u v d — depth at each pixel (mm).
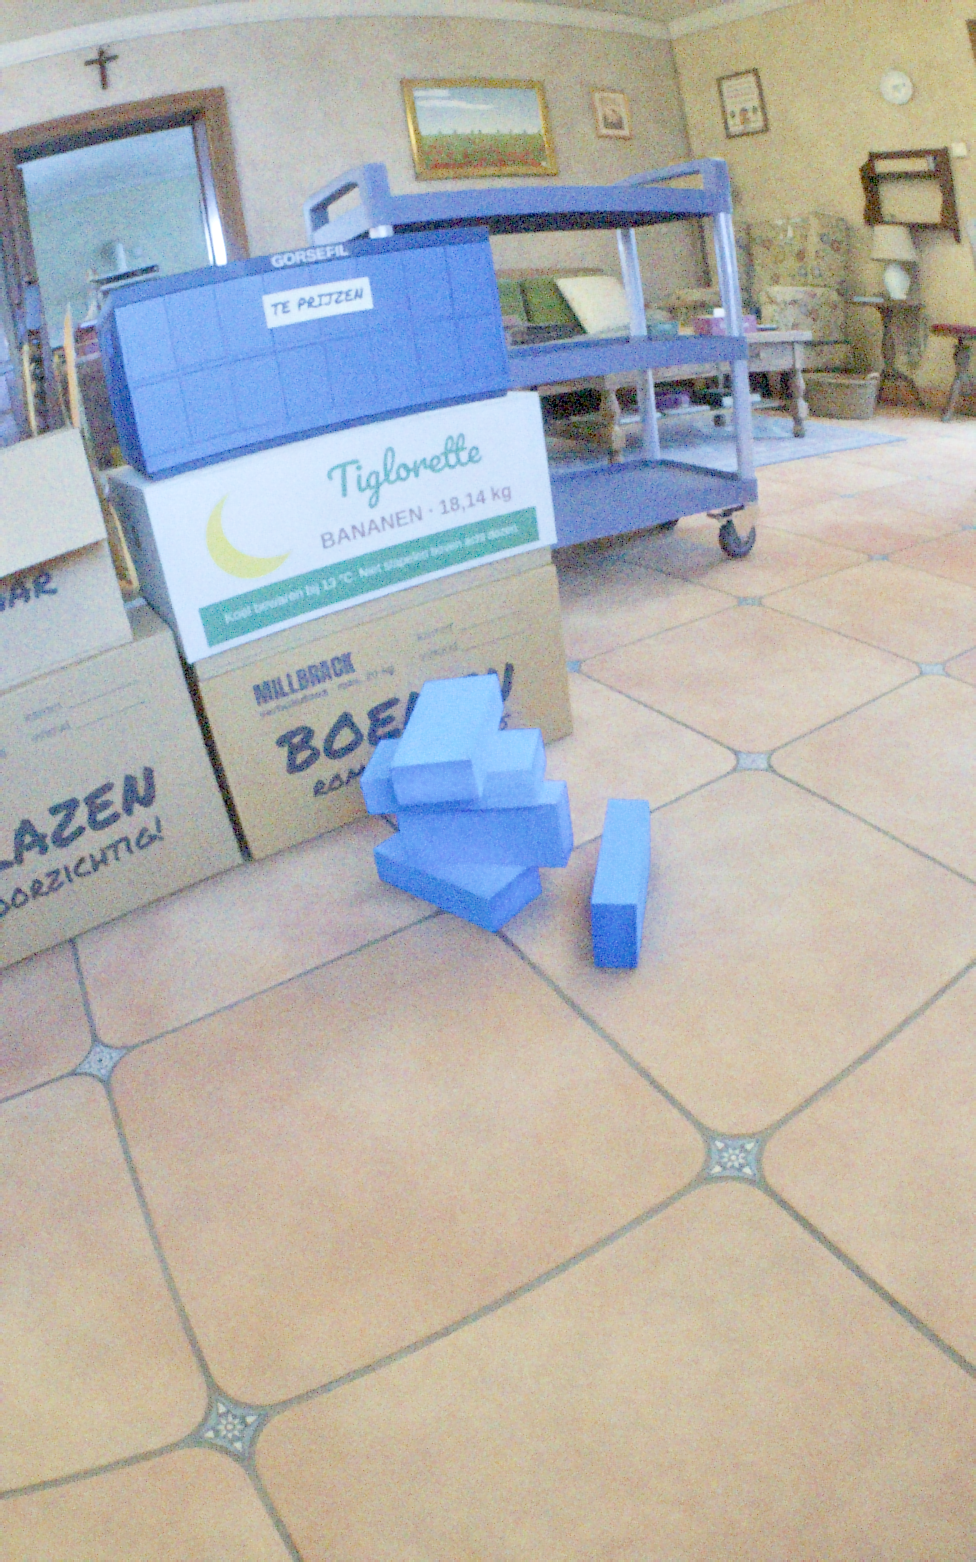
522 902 963
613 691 1403
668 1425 454
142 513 914
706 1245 579
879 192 3530
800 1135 650
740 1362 487
